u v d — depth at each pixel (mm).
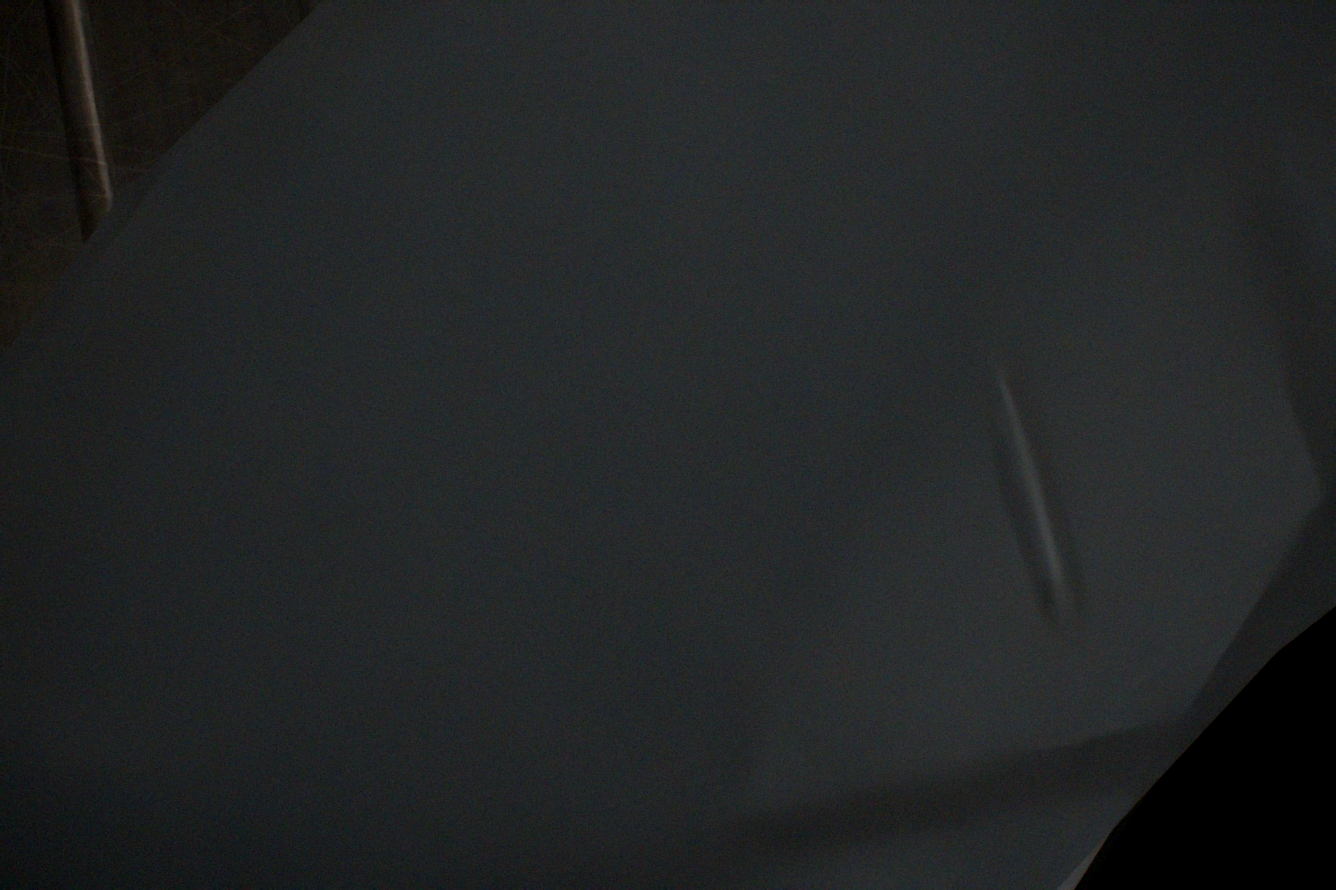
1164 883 124
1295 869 124
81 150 542
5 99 555
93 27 553
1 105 555
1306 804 123
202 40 543
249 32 540
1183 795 123
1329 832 123
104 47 550
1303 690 121
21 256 543
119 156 542
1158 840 124
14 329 539
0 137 553
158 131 541
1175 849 124
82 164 541
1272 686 121
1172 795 123
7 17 560
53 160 547
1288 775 123
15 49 557
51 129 549
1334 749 122
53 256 541
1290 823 123
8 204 548
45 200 545
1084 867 438
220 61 540
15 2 561
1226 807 123
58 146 548
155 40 547
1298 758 122
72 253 540
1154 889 125
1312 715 122
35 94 553
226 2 544
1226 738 122
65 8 552
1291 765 122
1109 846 125
